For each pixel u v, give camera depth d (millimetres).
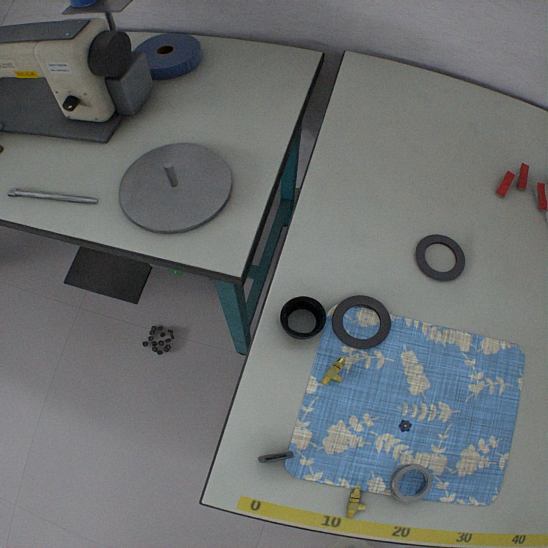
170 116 813
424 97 817
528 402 584
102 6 677
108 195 742
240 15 875
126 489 1243
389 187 726
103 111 756
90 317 1464
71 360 1404
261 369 610
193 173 743
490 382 597
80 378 1381
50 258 1550
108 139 788
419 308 644
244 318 1068
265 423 581
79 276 1418
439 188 728
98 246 713
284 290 654
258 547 1177
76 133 786
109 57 637
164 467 1276
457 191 726
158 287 1508
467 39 767
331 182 728
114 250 711
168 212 714
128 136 794
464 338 624
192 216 711
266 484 548
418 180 733
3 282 1511
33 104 828
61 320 1458
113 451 1290
